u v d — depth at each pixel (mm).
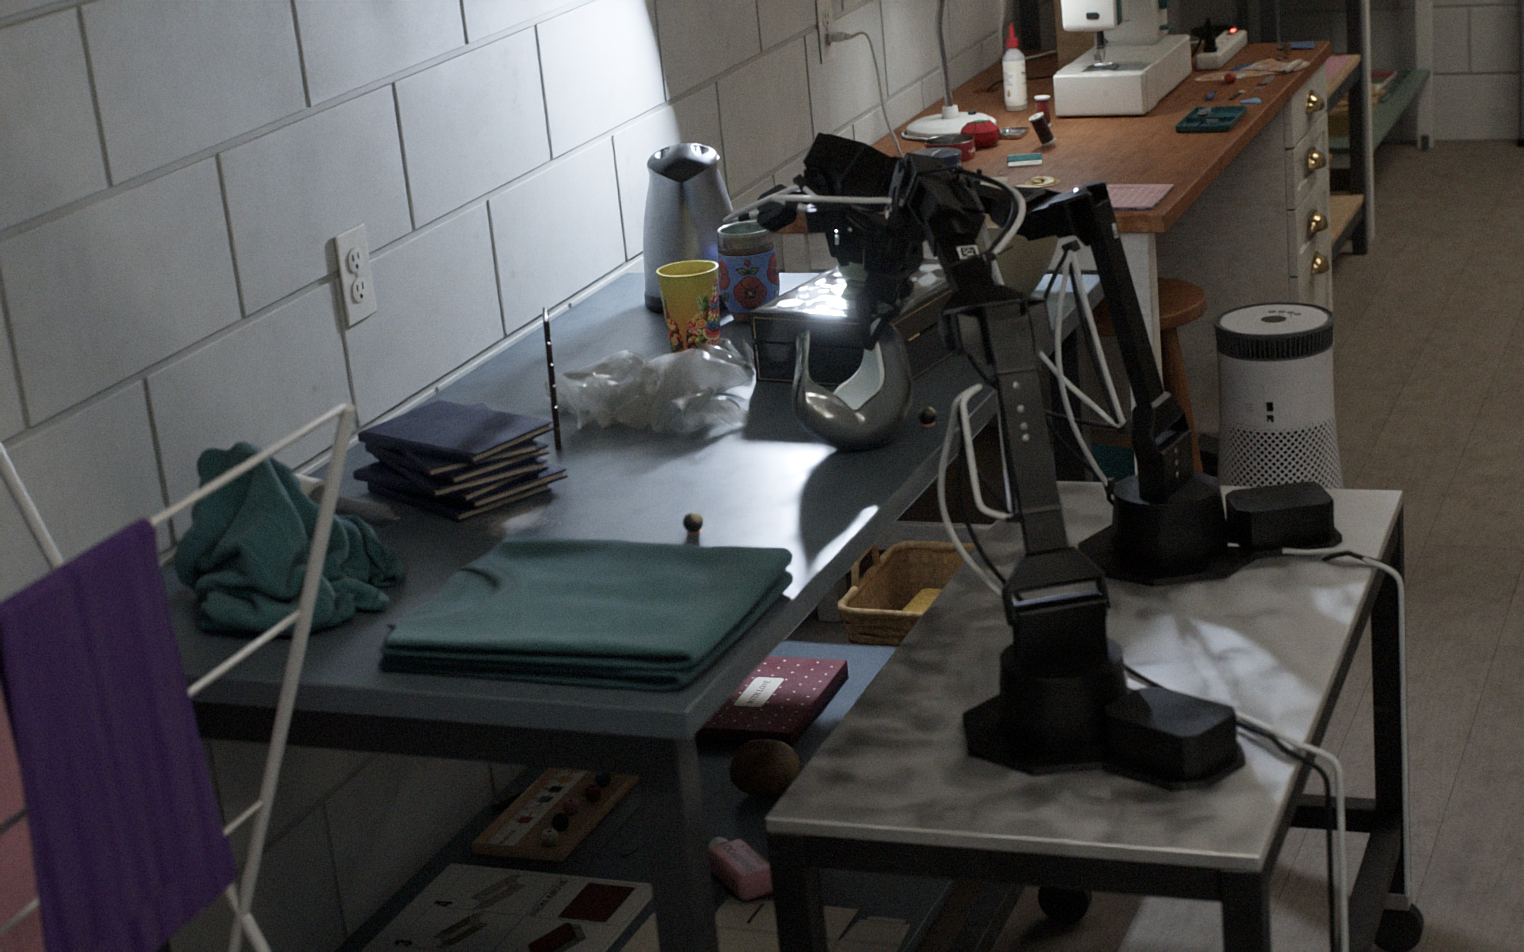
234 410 2992
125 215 2790
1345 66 6401
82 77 2714
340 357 3202
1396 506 3159
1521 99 7651
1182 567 3009
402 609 2666
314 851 3181
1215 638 2826
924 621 2952
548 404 3313
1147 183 4387
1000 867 2445
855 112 4851
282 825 3113
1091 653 2603
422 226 3385
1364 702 4123
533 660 2432
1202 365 5417
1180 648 2809
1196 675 2737
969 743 2610
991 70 5530
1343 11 7863
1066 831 2428
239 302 3001
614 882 3262
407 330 3350
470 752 2506
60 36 2678
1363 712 4088
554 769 3581
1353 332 6052
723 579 2554
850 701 3725
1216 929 3488
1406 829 3062
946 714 2704
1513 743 3933
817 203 2975
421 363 3386
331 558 2676
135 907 2004
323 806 3204
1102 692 2569
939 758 2605
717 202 3655
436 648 2473
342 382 3208
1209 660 2771
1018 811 2476
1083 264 4272
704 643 2395
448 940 3159
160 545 2867
